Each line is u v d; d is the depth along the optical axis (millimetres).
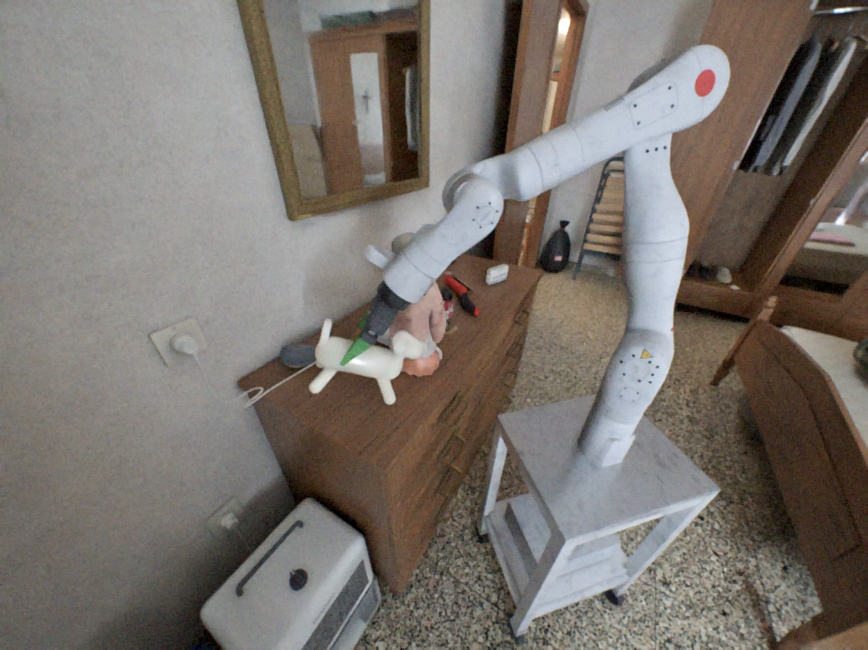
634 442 776
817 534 939
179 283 604
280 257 772
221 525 833
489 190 402
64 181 446
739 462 1502
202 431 731
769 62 1847
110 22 440
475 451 1326
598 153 418
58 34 406
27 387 473
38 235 440
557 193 3290
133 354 574
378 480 630
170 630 814
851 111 1972
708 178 2201
